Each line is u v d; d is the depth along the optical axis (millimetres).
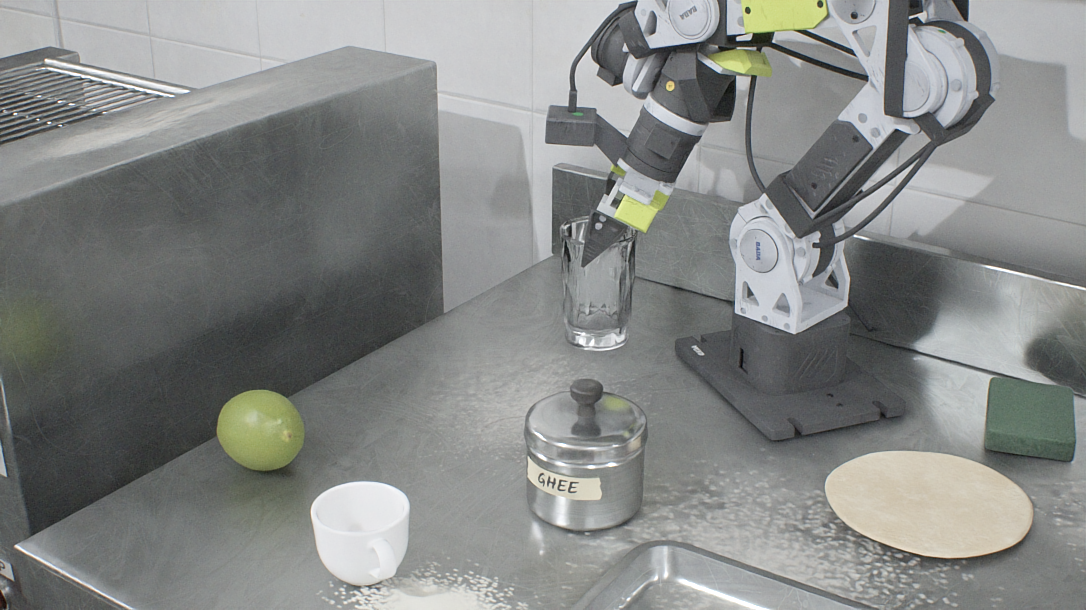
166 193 1101
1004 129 1165
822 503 1016
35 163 1055
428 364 1220
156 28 1744
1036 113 1144
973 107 976
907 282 1226
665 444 1094
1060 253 1175
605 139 1174
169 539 968
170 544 962
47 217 1011
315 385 1181
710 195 1332
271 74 1295
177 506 1007
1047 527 987
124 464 1136
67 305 1047
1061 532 981
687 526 988
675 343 1237
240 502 1013
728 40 1174
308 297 1274
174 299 1137
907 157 1225
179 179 1109
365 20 1536
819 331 1131
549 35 1401
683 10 1090
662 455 1078
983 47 980
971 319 1203
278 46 1629
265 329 1237
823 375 1152
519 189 1494
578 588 919
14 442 1036
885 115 1009
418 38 1501
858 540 972
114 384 1105
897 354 1243
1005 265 1176
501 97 1464
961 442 1099
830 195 1064
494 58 1451
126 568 935
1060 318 1155
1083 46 1103
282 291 1243
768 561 948
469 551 958
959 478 1034
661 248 1367
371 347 1371
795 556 954
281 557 949
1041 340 1172
